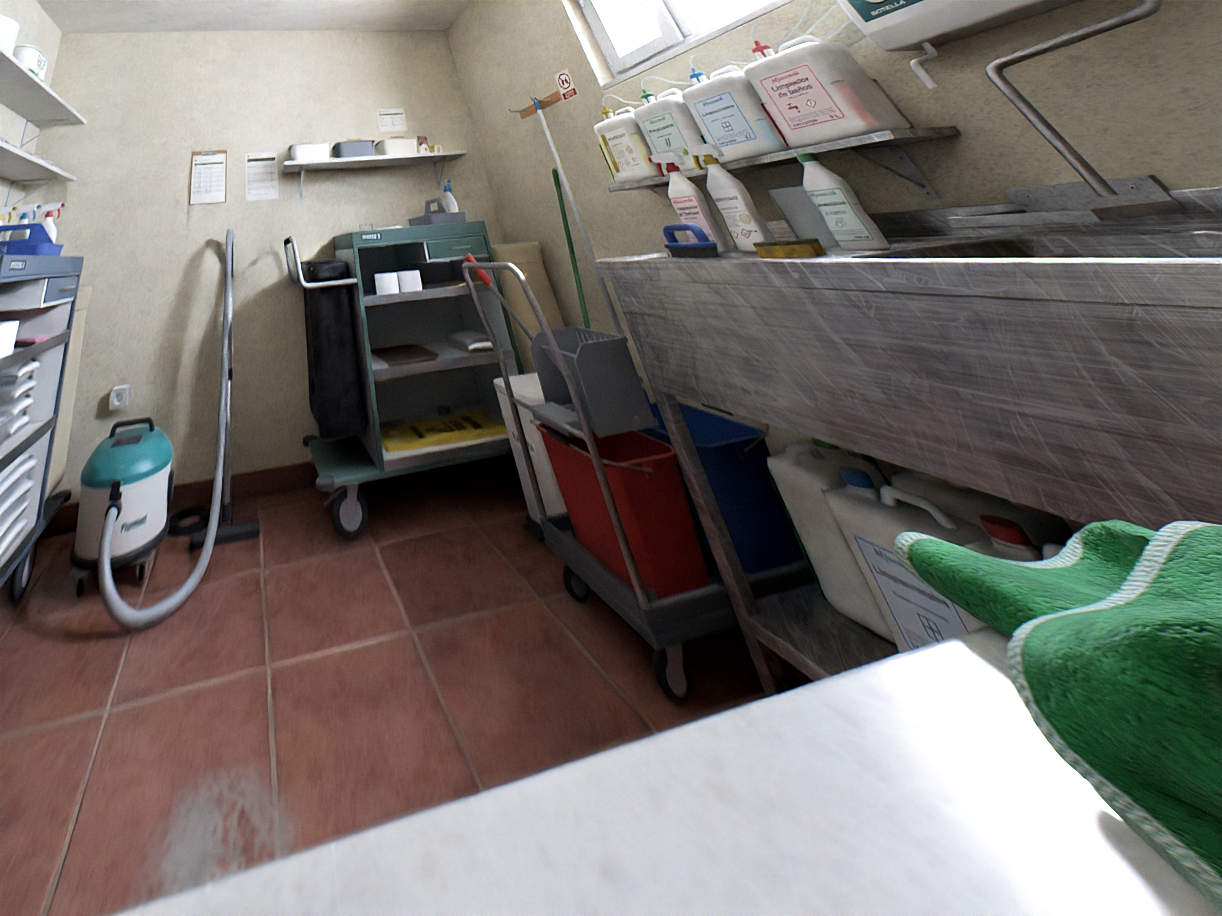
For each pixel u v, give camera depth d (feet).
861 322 2.411
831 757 0.259
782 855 0.222
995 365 1.980
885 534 2.626
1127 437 1.685
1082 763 0.236
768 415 2.845
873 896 0.206
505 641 3.775
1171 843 0.208
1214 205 2.343
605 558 3.881
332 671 3.657
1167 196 2.454
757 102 4.047
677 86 5.293
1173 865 0.205
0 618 4.597
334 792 2.837
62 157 8.478
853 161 3.767
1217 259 1.522
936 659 0.308
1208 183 2.379
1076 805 0.229
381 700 3.384
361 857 0.236
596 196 6.529
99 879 2.537
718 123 4.298
